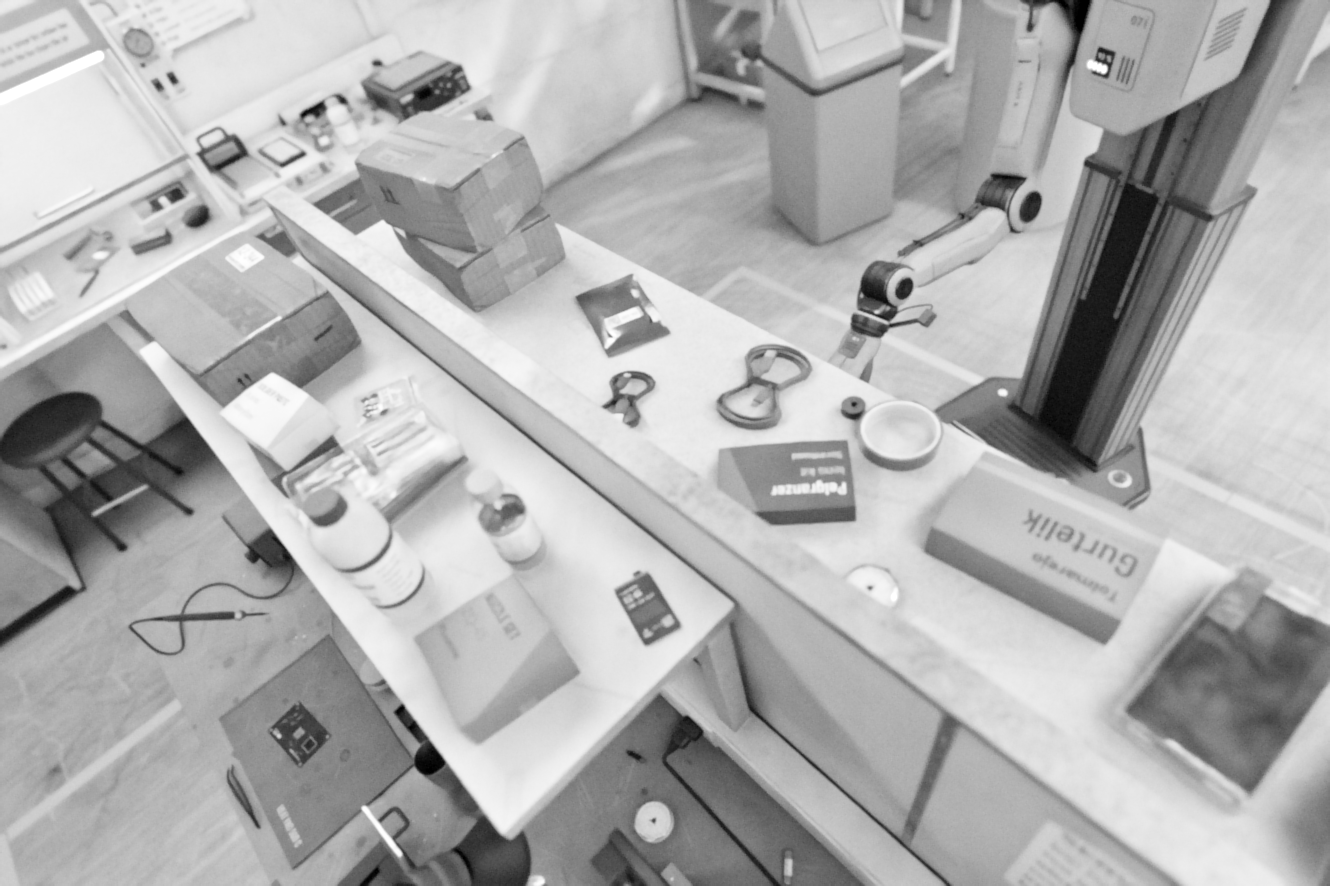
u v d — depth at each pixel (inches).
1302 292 92.93
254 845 41.21
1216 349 89.67
